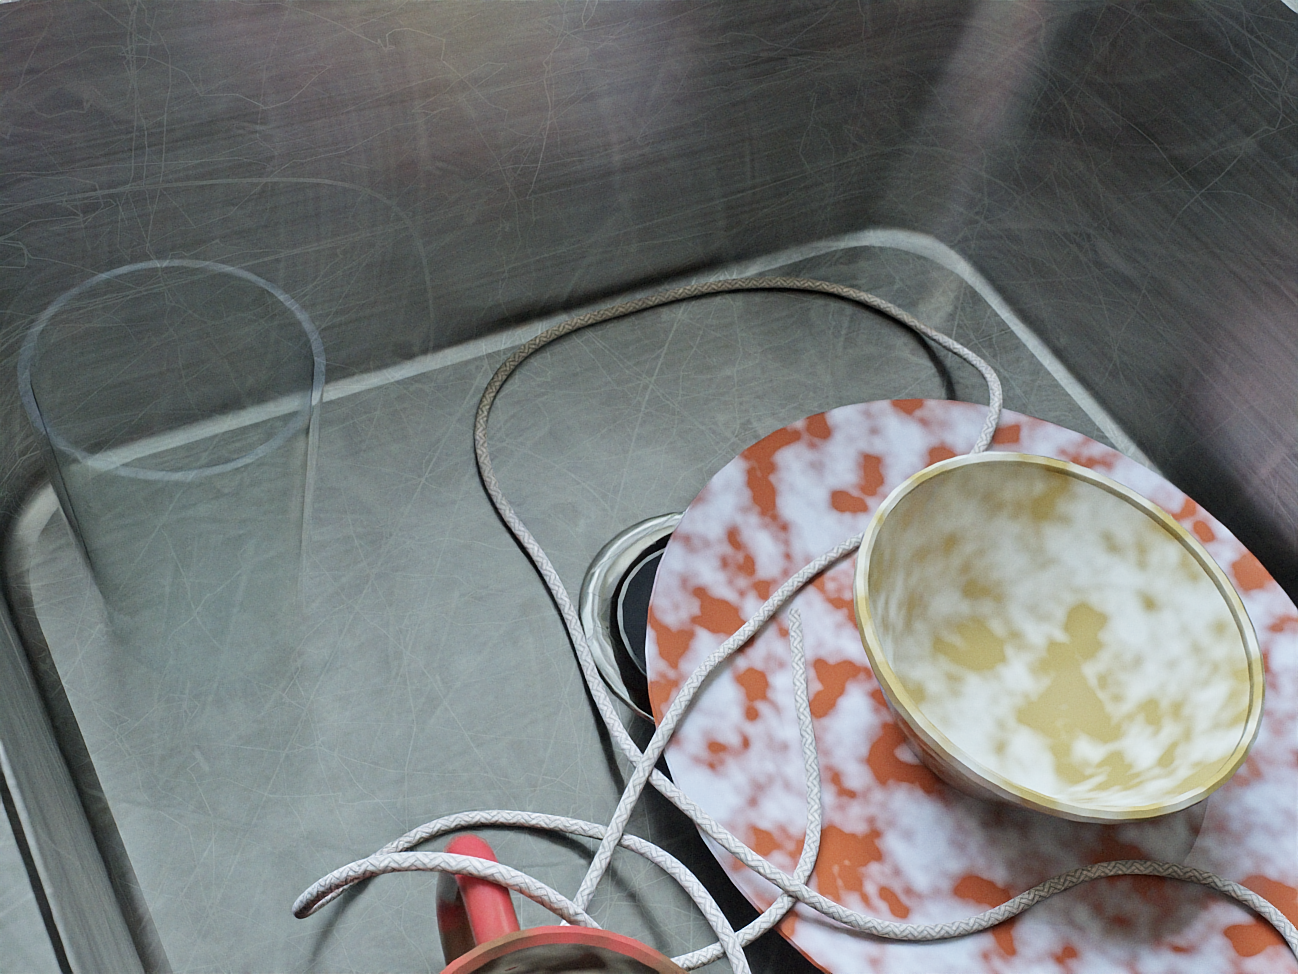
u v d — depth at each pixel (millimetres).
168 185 416
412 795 425
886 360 572
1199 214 512
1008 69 557
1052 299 581
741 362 557
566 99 473
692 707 442
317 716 435
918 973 404
